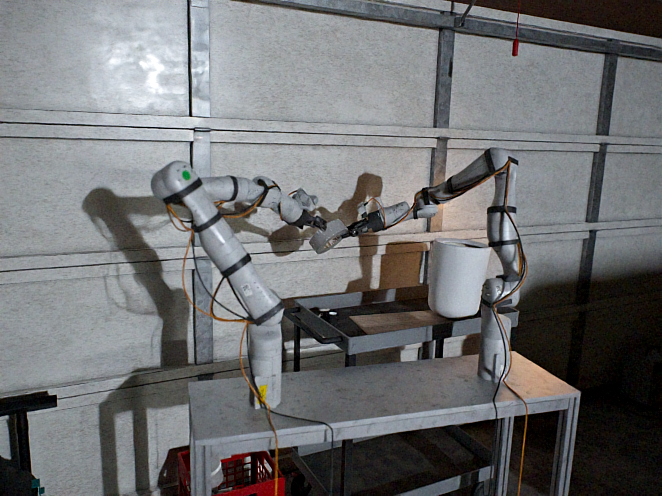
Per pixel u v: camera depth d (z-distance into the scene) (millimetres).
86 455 2144
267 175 2270
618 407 3322
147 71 1990
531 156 2920
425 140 2557
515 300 1739
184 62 2042
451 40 2518
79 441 2122
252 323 1526
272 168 2274
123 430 2193
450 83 2562
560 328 3283
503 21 2651
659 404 3377
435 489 2174
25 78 1824
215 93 2113
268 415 1512
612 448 2866
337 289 2525
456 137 2634
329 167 2392
